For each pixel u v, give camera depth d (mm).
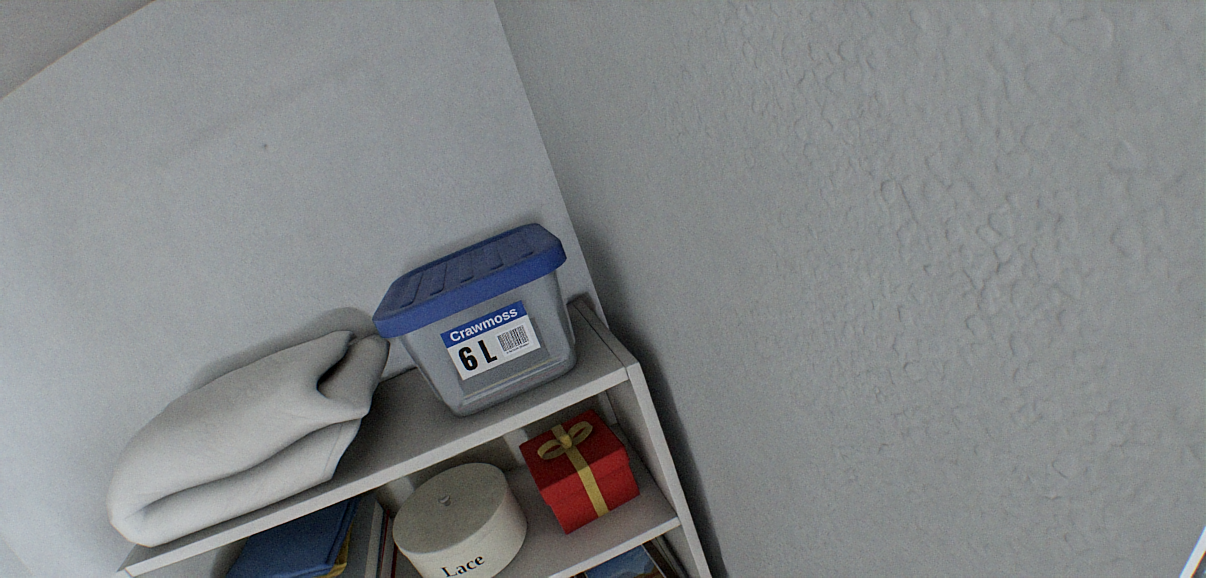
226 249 668
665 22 261
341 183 702
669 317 497
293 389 492
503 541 664
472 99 729
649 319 579
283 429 480
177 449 462
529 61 632
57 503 642
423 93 705
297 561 596
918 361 178
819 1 152
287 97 645
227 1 577
